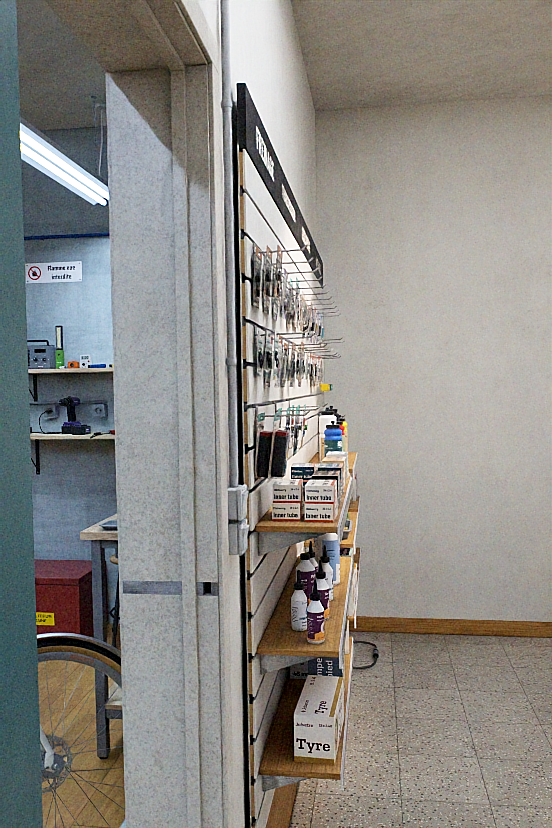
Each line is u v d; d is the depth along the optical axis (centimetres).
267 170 192.0
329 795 245.5
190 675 142.8
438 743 279.6
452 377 393.9
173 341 141.2
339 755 176.1
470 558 397.3
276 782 175.1
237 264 167.1
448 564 399.2
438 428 396.3
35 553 433.5
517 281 386.6
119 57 134.1
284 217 228.0
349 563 247.8
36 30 302.9
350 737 285.5
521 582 394.1
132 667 145.7
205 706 144.0
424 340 395.0
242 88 160.2
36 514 432.2
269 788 175.4
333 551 219.9
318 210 399.6
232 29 163.8
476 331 390.9
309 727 172.5
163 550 143.6
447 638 394.3
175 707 144.9
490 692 324.9
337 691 185.6
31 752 48.7
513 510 392.8
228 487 154.4
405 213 393.1
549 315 385.1
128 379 142.9
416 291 394.3
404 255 394.3
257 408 172.7
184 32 125.0
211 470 141.4
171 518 143.0
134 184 140.7
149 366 142.1
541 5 289.3
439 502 398.2
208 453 141.3
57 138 418.8
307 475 209.9
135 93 139.8
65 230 420.8
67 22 120.9
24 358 48.8
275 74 236.1
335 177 397.4
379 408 400.3
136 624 145.2
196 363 140.8
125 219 141.3
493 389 391.1
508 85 366.9
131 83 139.8
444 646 382.4
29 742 48.4
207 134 138.2
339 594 211.4
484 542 395.8
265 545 172.6
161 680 145.0
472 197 387.7
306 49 324.0
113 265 142.8
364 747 277.4
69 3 115.0
